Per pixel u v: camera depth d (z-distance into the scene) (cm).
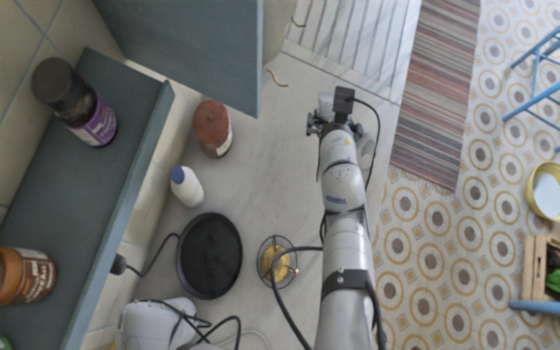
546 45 214.3
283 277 82.8
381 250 176.9
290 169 92.7
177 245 83.6
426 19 210.4
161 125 41.5
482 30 212.7
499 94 203.6
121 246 68.2
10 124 34.3
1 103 32.6
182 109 81.3
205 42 38.4
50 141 38.8
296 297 85.4
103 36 44.9
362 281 36.2
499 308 175.4
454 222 183.6
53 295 35.3
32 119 36.9
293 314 84.5
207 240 85.1
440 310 172.7
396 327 169.1
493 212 186.7
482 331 172.2
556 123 202.5
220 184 90.1
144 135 38.6
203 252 84.4
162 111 40.6
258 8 30.5
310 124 71.9
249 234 87.9
